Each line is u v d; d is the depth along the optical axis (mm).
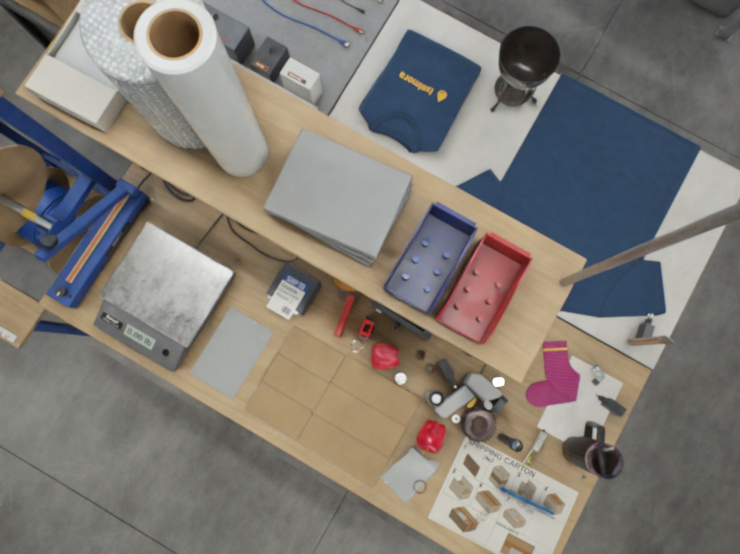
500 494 1735
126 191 1746
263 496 2585
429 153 1882
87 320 1790
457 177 1872
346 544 2562
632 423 2654
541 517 1727
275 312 1802
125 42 956
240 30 1820
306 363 1774
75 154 1610
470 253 1226
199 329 1718
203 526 2563
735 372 2694
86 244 1766
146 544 2550
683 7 2950
